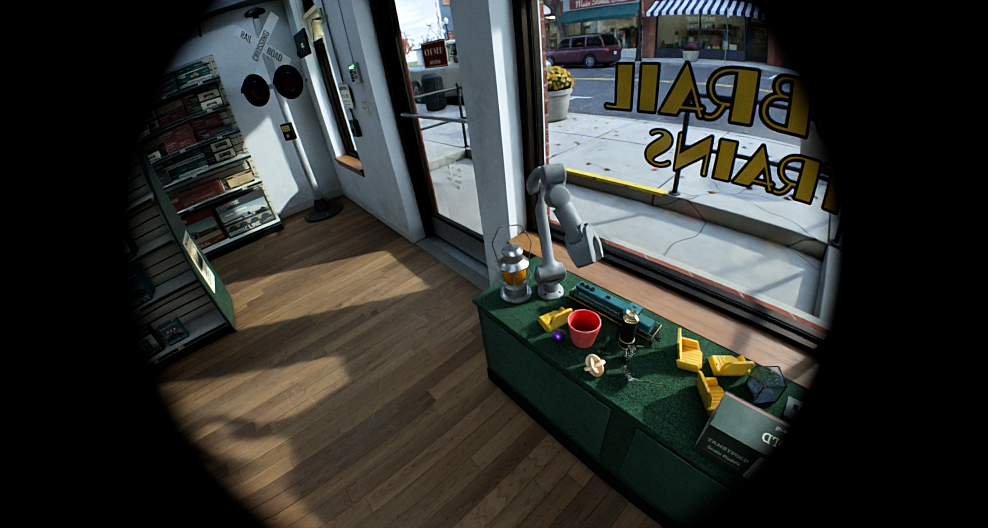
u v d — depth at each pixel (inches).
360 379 67.88
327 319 85.85
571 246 39.13
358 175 133.88
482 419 57.28
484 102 55.35
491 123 56.35
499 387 62.14
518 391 56.34
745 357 35.93
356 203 154.98
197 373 72.30
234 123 125.30
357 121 106.95
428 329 78.38
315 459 53.09
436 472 49.95
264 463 52.37
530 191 47.47
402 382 66.19
